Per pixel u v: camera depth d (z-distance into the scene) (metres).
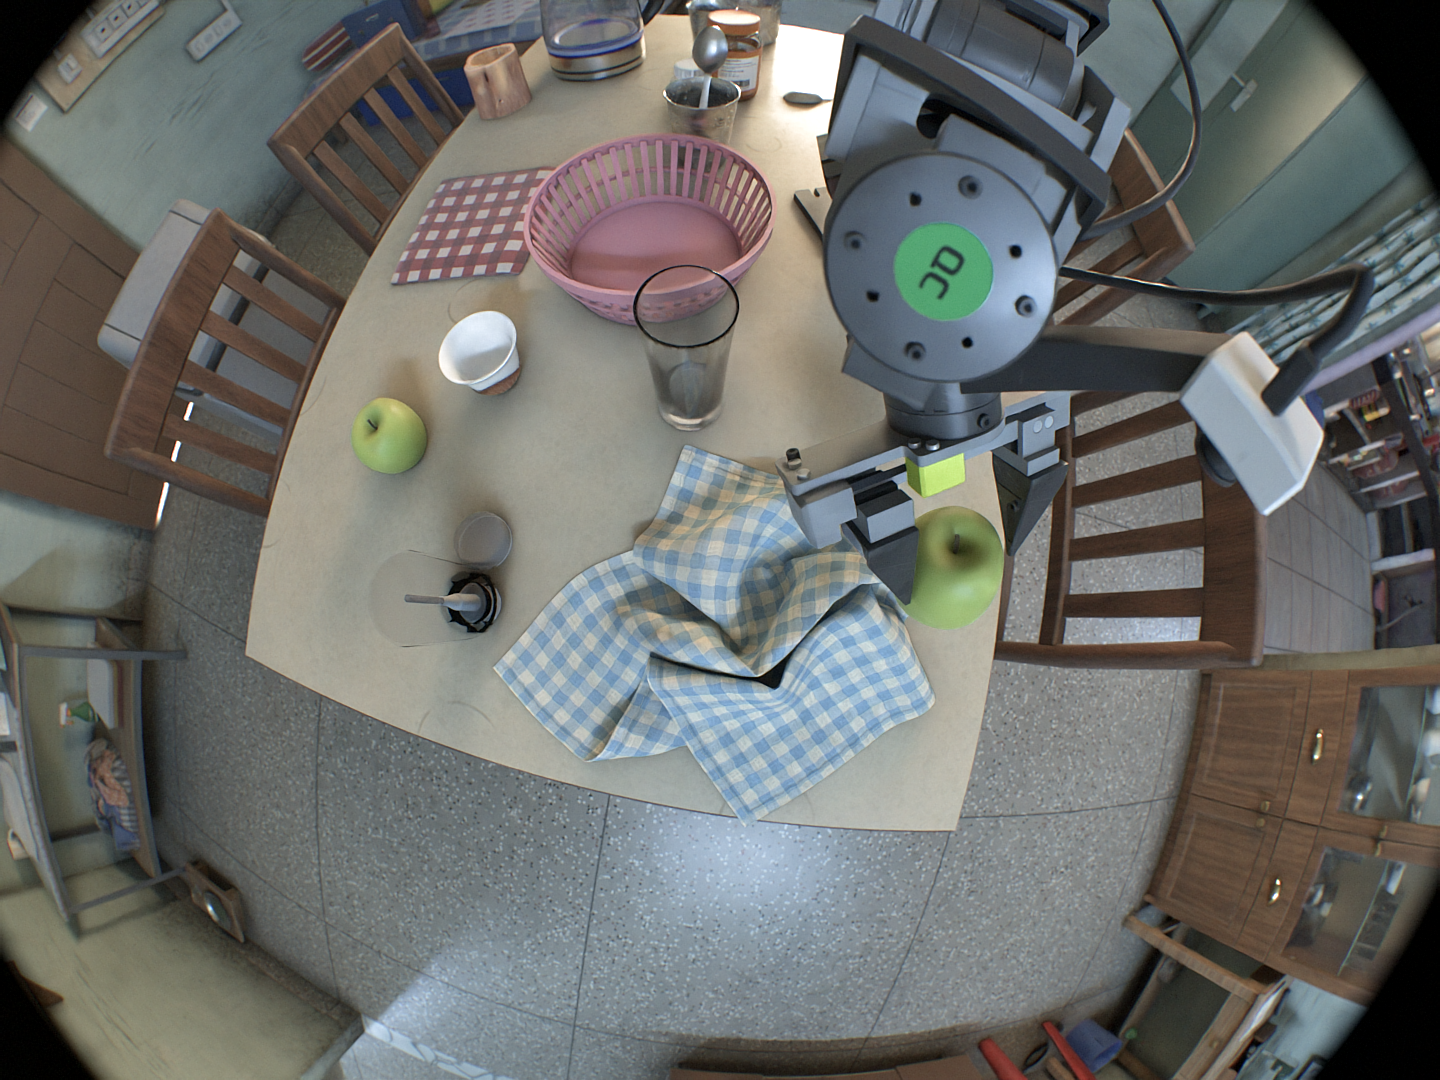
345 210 0.547
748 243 0.433
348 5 0.909
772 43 0.519
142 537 1.081
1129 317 1.293
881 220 0.087
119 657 0.745
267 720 1.047
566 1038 0.899
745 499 0.380
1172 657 0.343
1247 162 0.548
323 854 0.982
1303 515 1.177
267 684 1.066
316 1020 0.714
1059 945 0.929
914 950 0.958
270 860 0.961
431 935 0.954
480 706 0.361
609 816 1.035
